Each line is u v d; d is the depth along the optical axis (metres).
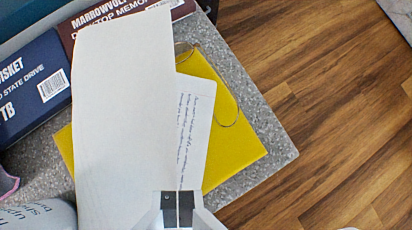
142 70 0.181
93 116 0.191
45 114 0.234
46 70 0.241
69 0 0.248
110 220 0.188
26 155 0.244
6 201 0.232
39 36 0.250
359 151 1.004
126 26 0.203
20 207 0.165
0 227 0.127
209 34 0.282
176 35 0.281
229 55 0.277
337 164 0.989
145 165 0.169
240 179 0.248
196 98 0.256
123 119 0.179
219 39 0.281
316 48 1.106
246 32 1.108
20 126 0.227
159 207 0.127
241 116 0.259
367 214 0.943
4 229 0.129
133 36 0.198
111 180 0.185
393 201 0.957
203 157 0.241
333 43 1.117
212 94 0.261
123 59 0.192
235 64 0.275
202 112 0.254
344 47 1.115
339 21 1.148
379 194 0.963
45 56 0.245
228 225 0.925
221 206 0.242
